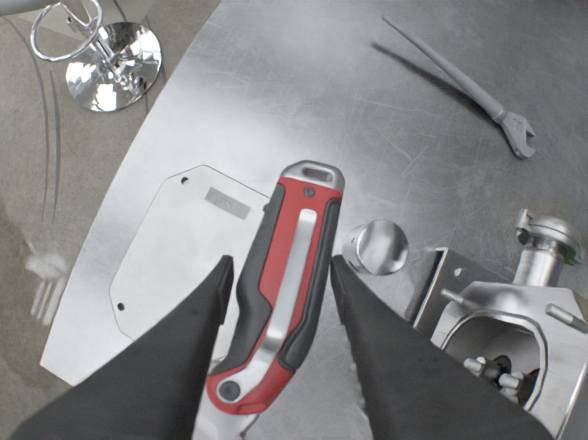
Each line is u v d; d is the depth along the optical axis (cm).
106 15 136.2
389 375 8.2
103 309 41.4
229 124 44.8
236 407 12.9
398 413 7.0
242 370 13.3
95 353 40.7
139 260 41.0
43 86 131.1
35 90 130.7
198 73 45.1
